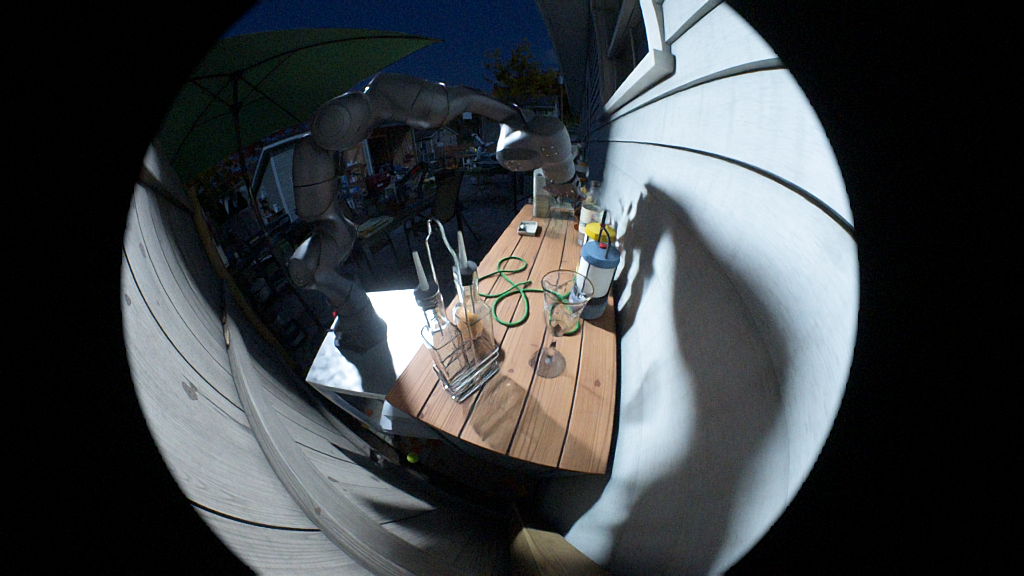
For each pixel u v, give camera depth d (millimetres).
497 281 642
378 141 9988
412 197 2190
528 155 401
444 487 804
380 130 8606
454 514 432
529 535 207
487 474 843
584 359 415
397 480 556
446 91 292
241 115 430
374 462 632
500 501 738
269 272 2874
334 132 226
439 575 73
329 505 115
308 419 519
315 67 532
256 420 162
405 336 649
